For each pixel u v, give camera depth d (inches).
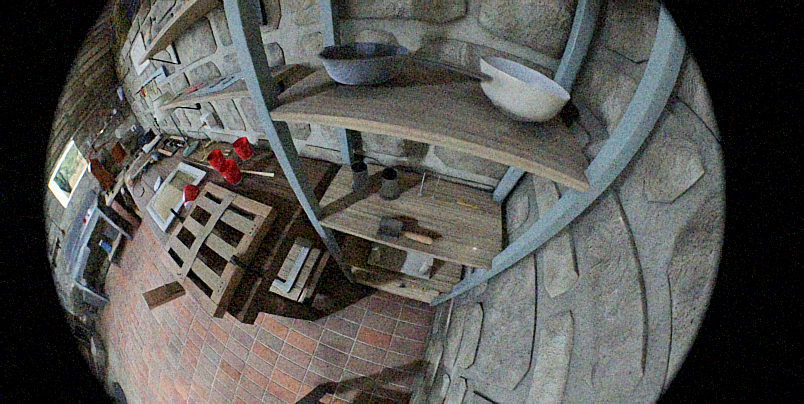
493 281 22.64
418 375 37.50
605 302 5.71
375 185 26.96
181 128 41.47
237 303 17.94
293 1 12.74
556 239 12.85
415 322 46.36
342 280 53.24
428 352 38.09
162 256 17.87
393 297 50.59
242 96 15.53
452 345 27.04
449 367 24.36
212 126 31.97
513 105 9.36
